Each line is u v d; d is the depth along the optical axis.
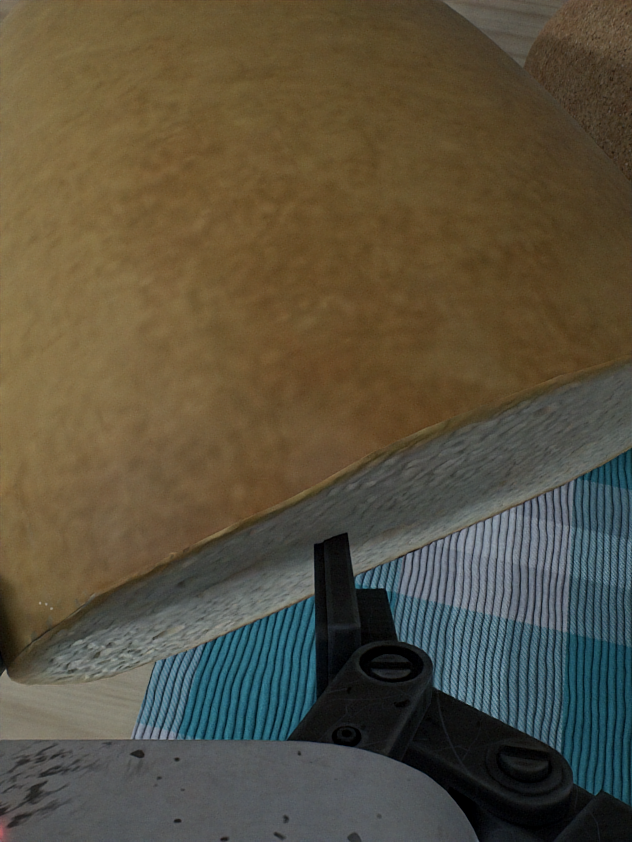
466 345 0.101
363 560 0.179
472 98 0.129
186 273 0.110
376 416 0.097
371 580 0.264
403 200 0.112
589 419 0.135
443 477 0.127
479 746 0.086
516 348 0.101
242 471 0.100
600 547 0.274
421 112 0.123
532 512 0.281
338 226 0.109
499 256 0.109
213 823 0.058
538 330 0.103
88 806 0.060
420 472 0.116
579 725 0.241
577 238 0.115
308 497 0.101
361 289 0.104
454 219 0.111
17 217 0.129
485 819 0.081
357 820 0.059
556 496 0.285
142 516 0.103
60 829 0.057
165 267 0.111
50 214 0.125
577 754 0.236
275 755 0.068
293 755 0.068
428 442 0.101
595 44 0.293
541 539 0.275
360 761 0.068
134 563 0.102
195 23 0.136
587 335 0.105
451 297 0.104
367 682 0.091
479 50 0.146
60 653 0.129
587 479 0.289
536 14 0.469
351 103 0.122
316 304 0.104
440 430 0.097
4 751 0.069
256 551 0.119
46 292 0.120
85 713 0.240
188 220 0.113
